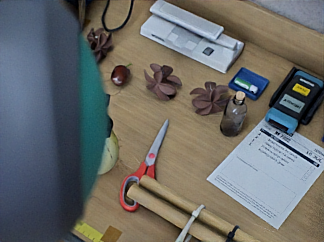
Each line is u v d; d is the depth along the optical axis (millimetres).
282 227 940
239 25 1221
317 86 1116
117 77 1082
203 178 986
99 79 202
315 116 1111
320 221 955
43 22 178
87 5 1257
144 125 1050
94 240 887
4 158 164
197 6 1253
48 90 169
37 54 170
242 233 822
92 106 189
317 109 1124
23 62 168
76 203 188
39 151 167
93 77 195
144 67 1150
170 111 1080
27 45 170
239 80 1129
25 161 166
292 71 1145
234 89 1131
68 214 187
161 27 1200
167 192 854
